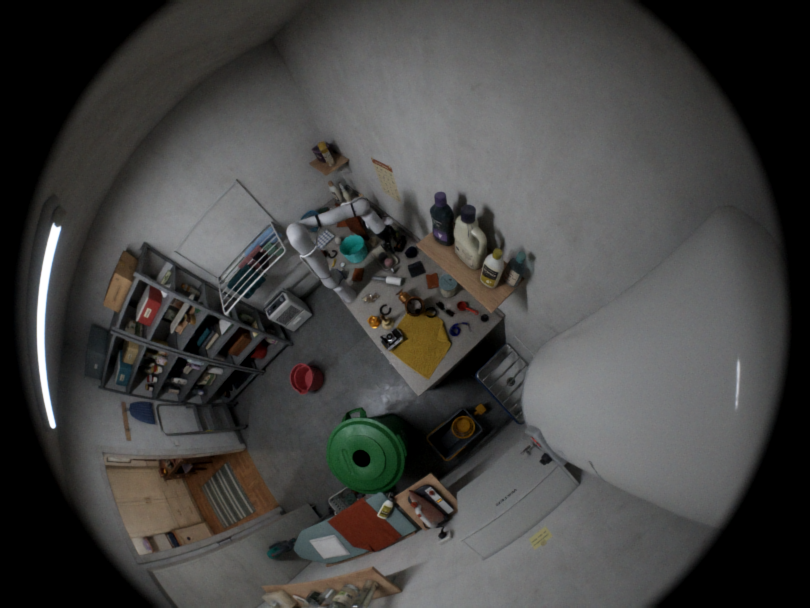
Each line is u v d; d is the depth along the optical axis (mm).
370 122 844
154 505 1009
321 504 1792
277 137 1192
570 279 618
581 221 441
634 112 134
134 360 995
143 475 1227
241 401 2408
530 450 775
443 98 471
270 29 339
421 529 974
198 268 1410
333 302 2615
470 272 908
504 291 851
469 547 479
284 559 894
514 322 1216
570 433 308
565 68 173
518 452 849
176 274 1272
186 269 1332
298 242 856
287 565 852
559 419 355
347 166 1527
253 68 642
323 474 1927
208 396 1974
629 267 376
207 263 1474
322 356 2404
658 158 154
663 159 145
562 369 385
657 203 214
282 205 1672
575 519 348
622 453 158
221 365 1847
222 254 1543
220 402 2322
